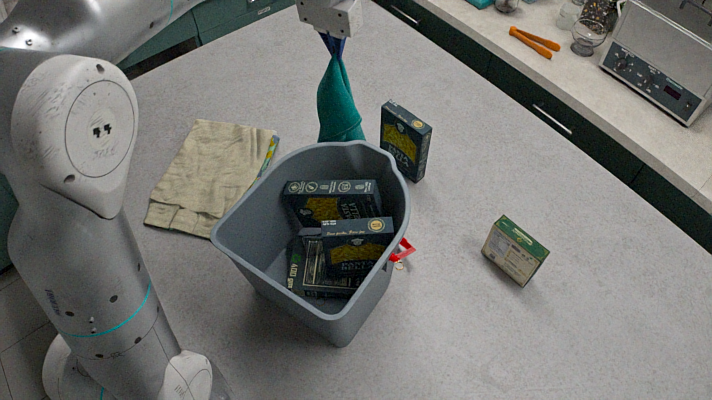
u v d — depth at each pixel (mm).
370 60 1503
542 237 1116
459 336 978
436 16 1624
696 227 1182
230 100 1402
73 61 286
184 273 1068
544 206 1168
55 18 347
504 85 1535
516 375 927
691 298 1012
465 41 1574
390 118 1114
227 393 902
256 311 1014
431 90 1418
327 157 972
